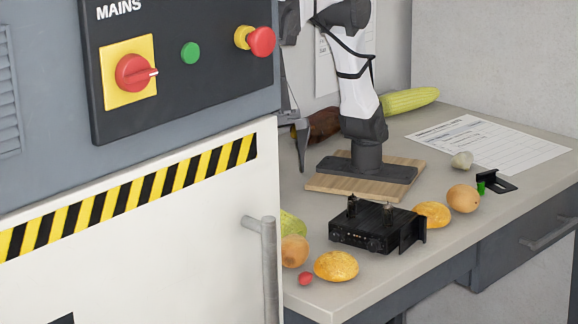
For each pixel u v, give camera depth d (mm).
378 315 1824
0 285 1274
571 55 2320
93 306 1390
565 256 2491
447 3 2512
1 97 1208
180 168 1439
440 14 2536
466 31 2498
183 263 1491
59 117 1278
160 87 1362
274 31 1509
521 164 2212
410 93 2498
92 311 1391
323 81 2460
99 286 1389
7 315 1293
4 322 1292
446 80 2582
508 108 2479
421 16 2578
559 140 2329
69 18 1252
